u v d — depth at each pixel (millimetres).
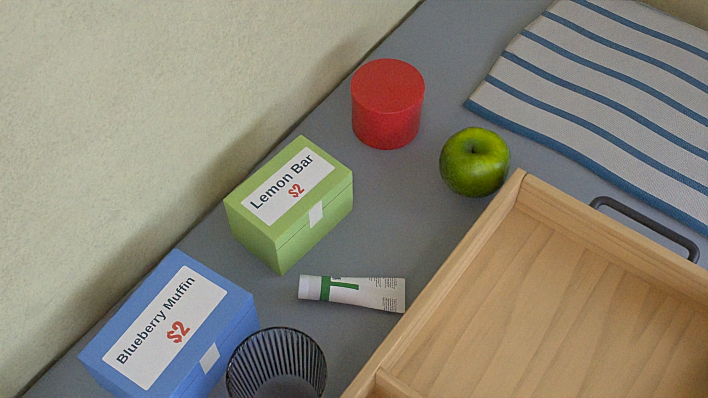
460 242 744
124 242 751
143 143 694
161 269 719
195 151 774
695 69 957
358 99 844
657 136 895
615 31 998
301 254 804
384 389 684
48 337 727
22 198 601
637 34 993
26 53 530
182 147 750
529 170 873
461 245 742
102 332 682
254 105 824
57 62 558
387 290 777
